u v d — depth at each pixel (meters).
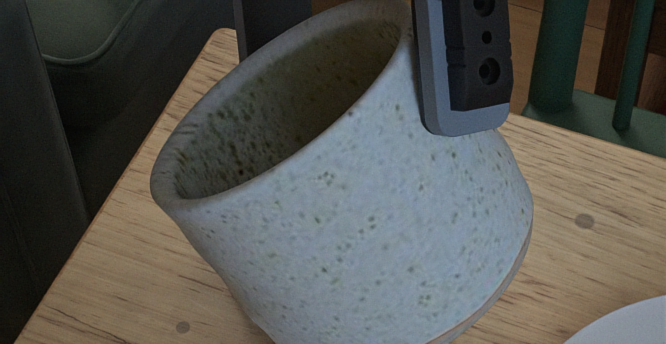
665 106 1.460
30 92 1.128
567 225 0.693
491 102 0.334
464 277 0.348
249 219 0.336
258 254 0.341
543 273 0.677
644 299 0.666
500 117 0.343
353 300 0.343
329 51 0.393
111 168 1.374
